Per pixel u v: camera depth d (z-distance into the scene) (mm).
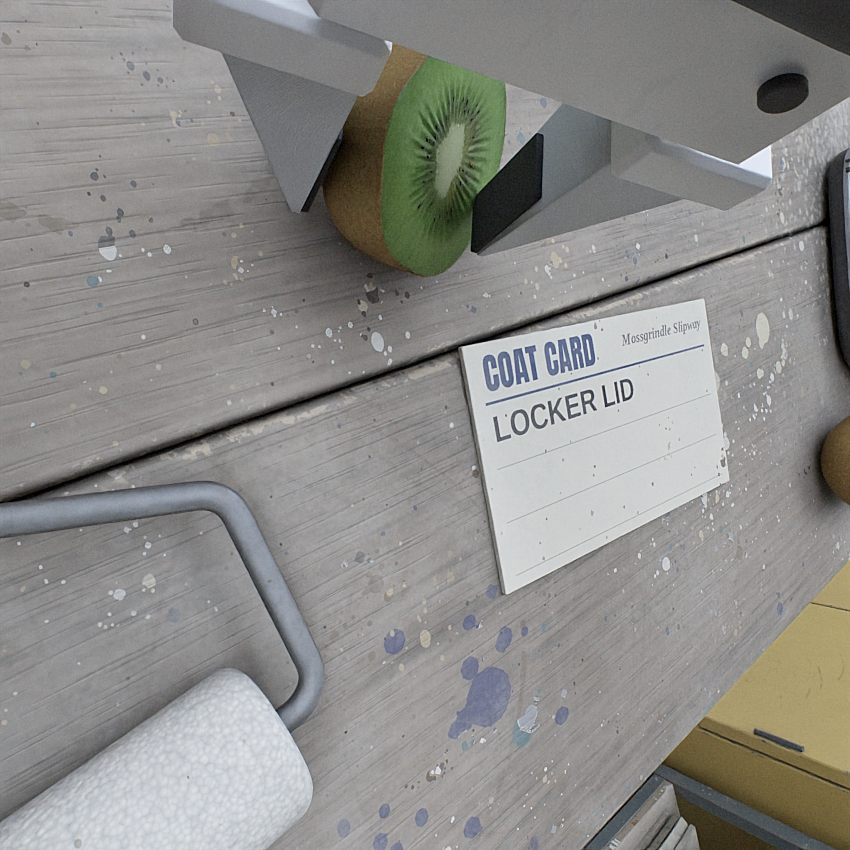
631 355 233
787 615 298
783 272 304
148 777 114
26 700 126
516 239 155
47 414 129
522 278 206
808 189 322
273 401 157
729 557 271
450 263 168
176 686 142
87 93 135
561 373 212
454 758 185
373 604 171
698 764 1538
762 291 292
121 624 136
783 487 299
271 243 158
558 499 209
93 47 136
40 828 108
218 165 150
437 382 185
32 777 126
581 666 217
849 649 1566
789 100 84
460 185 160
